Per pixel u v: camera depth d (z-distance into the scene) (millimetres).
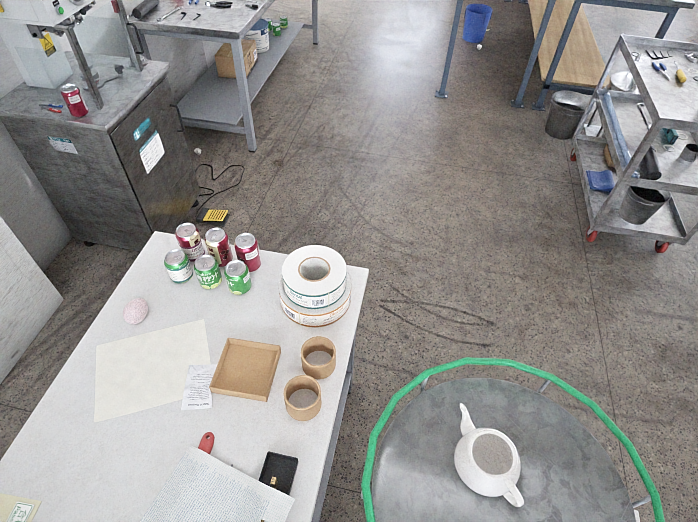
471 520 858
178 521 885
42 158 1947
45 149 1900
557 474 916
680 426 1838
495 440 940
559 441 960
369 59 3914
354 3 4757
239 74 2585
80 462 971
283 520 891
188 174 2439
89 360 1131
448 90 3591
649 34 4430
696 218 2671
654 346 2086
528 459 934
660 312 2214
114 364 1125
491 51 4074
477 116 3349
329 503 1630
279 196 2717
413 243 2486
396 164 2946
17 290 1902
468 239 2515
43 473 954
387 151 3037
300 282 1147
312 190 2759
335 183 2807
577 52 3608
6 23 1683
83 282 2263
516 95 3566
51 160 1944
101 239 2321
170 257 1248
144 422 1032
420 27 4385
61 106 1785
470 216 2637
